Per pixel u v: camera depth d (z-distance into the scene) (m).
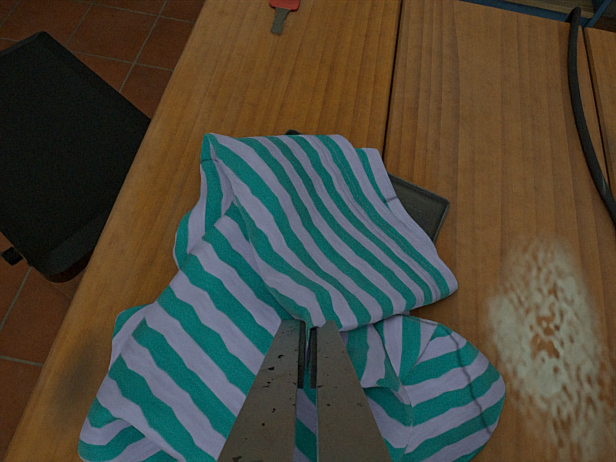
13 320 1.106
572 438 0.220
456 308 0.246
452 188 0.282
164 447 0.172
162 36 1.595
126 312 0.212
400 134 0.298
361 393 0.122
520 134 0.308
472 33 0.352
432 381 0.205
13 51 0.877
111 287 0.233
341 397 0.120
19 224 0.717
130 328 0.207
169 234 0.250
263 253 0.195
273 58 0.319
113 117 0.827
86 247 0.719
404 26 0.348
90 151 0.789
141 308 0.212
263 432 0.105
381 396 0.180
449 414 0.203
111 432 0.175
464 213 0.275
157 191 0.262
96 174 0.769
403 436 0.169
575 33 0.354
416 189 0.271
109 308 0.228
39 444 0.198
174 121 0.286
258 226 0.204
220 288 0.200
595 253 0.270
